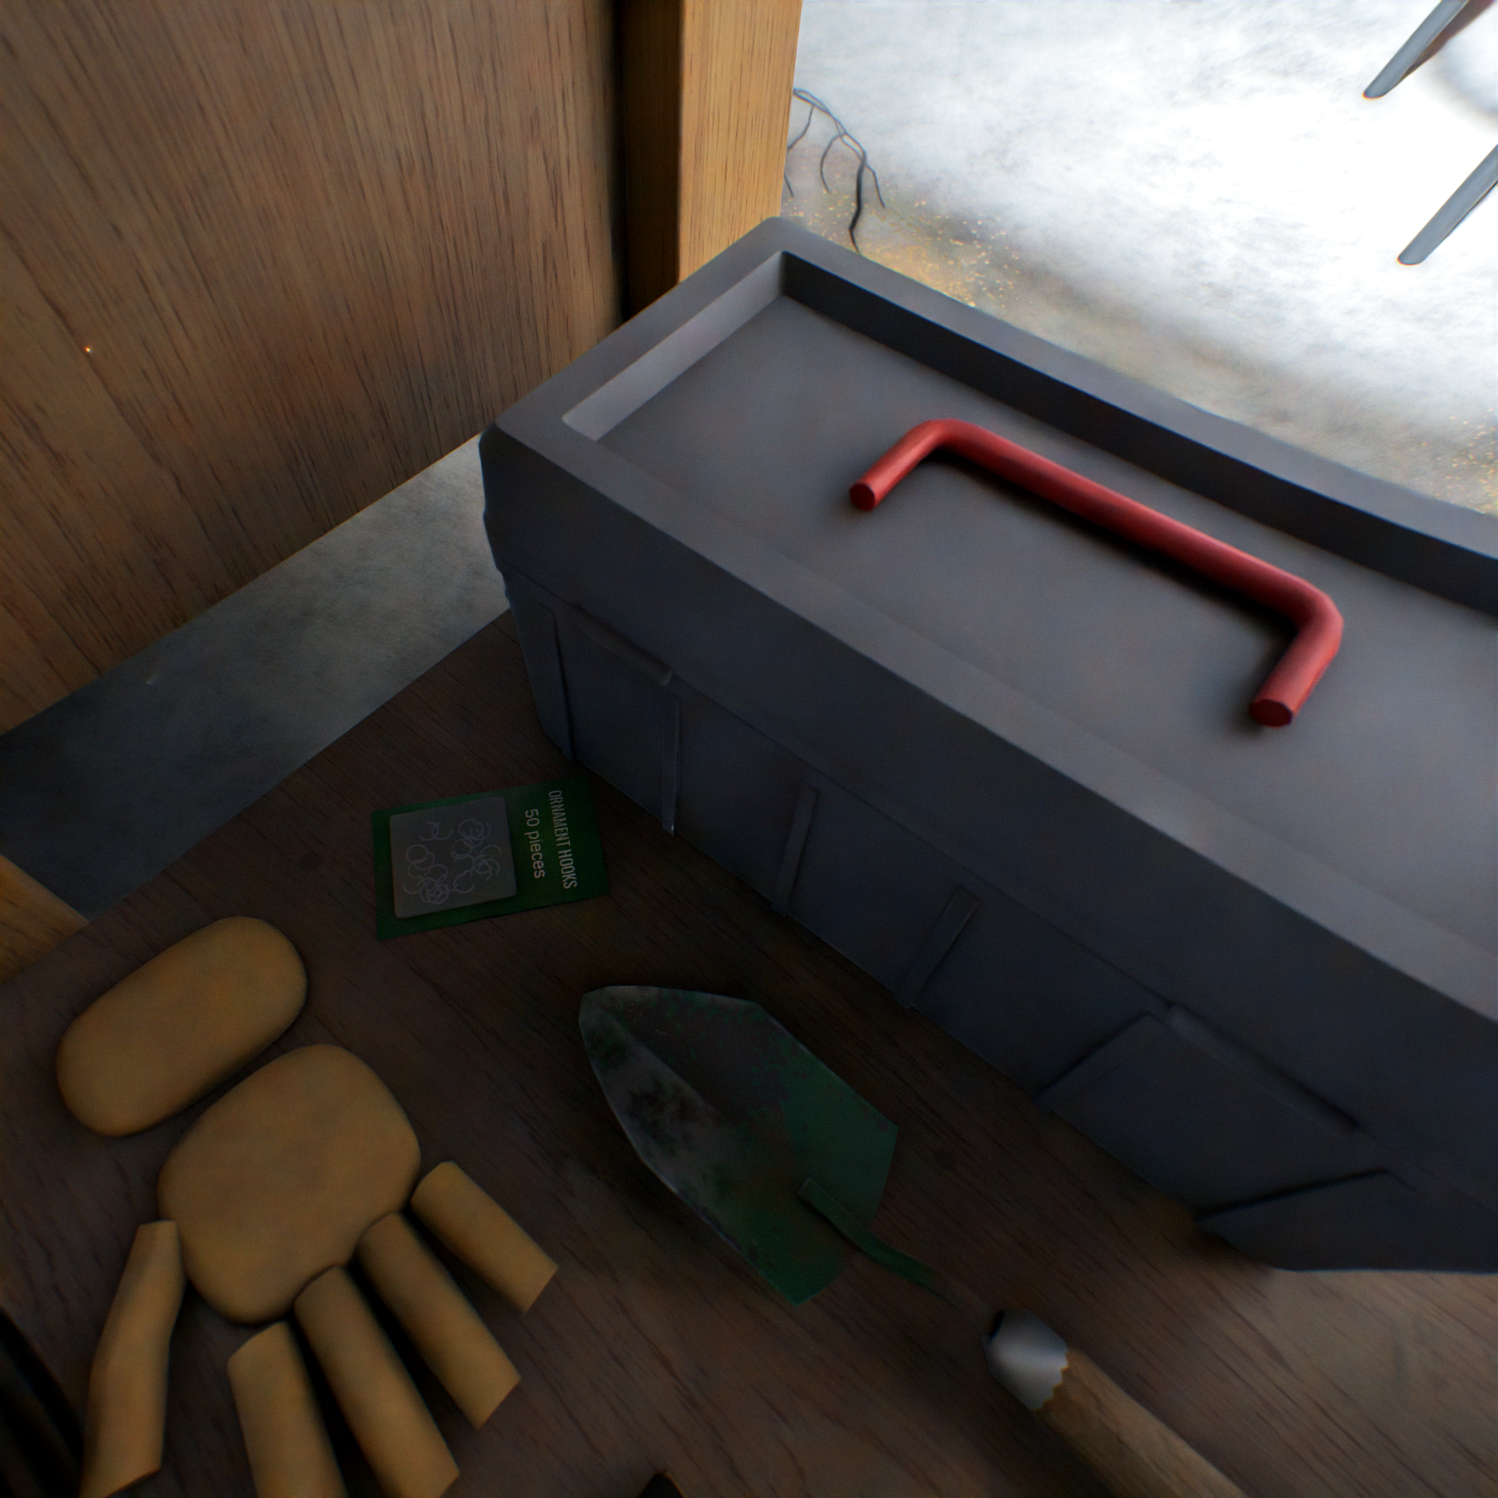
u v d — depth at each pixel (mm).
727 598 330
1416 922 269
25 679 414
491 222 462
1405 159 1208
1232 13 1381
